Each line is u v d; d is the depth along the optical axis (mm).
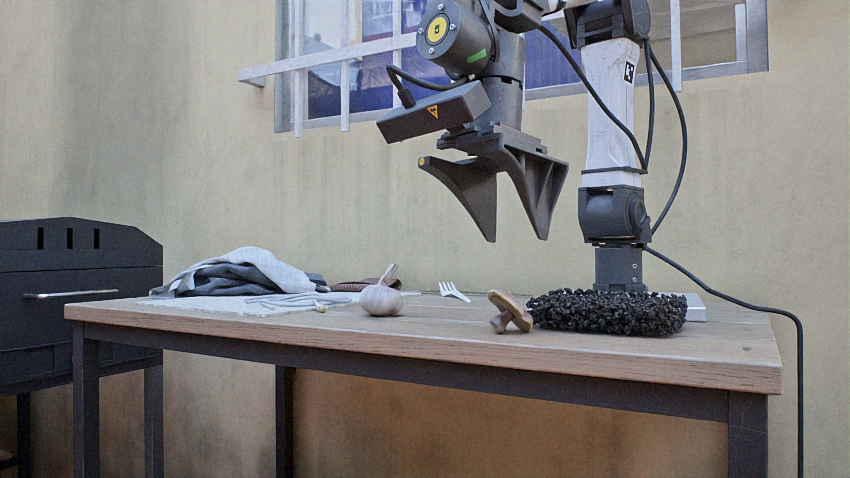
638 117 961
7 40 1988
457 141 565
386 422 1195
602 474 980
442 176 611
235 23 1429
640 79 984
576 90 1038
